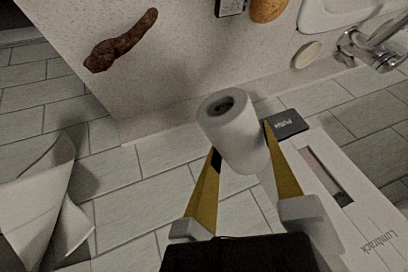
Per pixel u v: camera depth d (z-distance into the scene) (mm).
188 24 283
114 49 252
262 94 451
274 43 395
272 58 435
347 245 208
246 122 117
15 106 444
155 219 313
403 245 210
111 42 247
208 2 267
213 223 117
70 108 443
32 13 206
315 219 64
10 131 406
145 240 297
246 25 327
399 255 205
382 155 382
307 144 277
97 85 310
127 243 294
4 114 431
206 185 128
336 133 410
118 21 242
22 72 507
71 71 513
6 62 527
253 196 335
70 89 476
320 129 292
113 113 381
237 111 113
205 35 311
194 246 78
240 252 65
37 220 229
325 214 64
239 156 136
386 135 408
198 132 409
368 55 430
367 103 457
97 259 284
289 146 275
